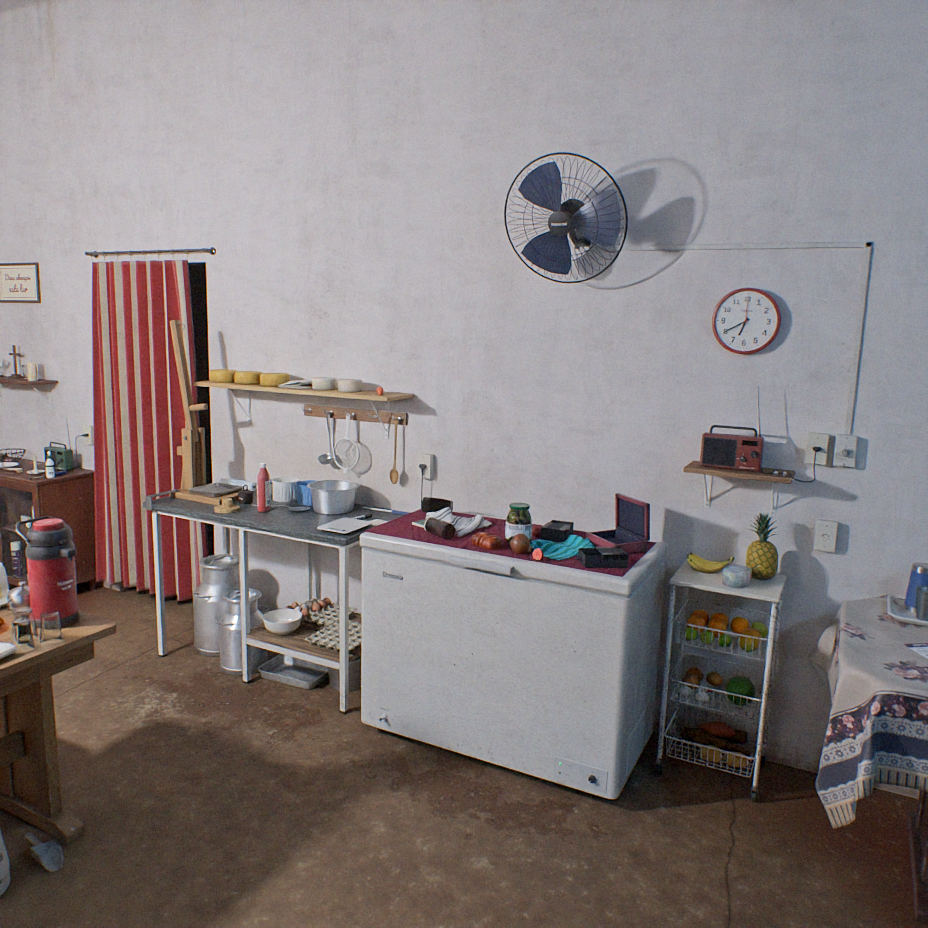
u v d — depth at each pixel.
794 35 2.827
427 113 3.550
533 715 2.955
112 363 4.699
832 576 3.034
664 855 2.647
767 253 2.976
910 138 2.708
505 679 2.989
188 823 2.745
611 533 3.212
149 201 4.430
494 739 3.052
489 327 3.561
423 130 3.572
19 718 2.676
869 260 2.814
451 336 3.657
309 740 3.317
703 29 2.965
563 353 3.414
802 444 3.016
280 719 3.484
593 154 3.229
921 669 2.319
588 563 2.829
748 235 2.998
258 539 4.411
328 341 3.989
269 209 4.043
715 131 2.999
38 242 4.928
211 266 4.283
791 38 2.833
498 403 3.595
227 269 4.232
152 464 4.637
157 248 4.453
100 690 3.699
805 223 2.901
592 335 3.342
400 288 3.748
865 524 2.953
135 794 2.902
